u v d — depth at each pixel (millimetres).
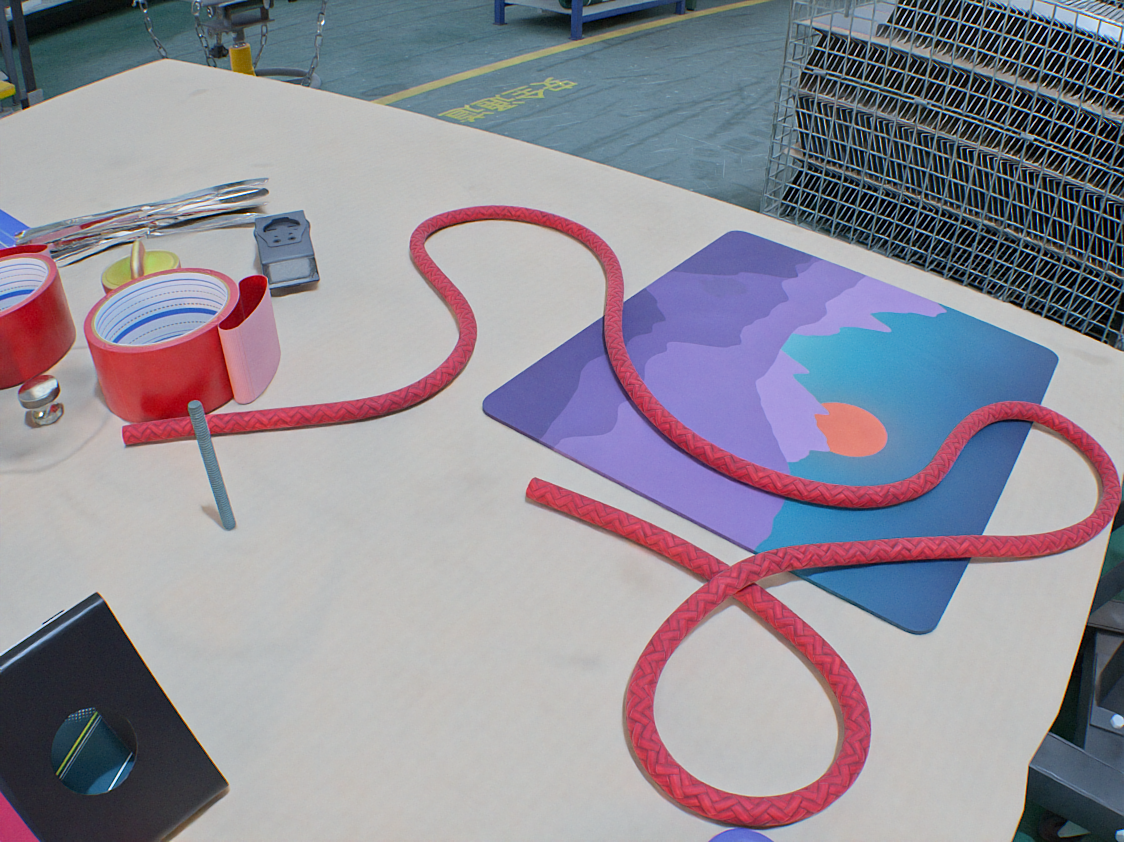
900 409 473
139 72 1019
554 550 388
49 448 430
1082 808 927
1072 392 499
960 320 554
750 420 461
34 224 653
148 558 373
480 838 281
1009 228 1815
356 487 416
